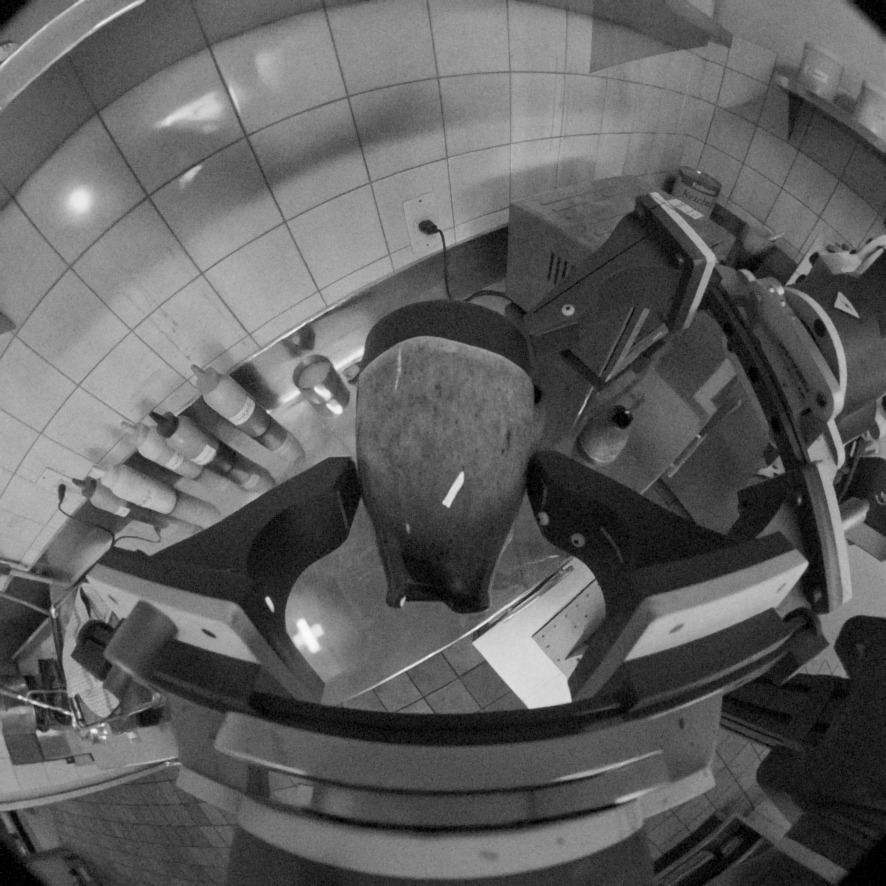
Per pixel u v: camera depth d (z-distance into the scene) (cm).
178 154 22.8
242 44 15.6
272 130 27.9
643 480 44.9
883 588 23.0
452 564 8.9
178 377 47.7
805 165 33.2
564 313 10.6
